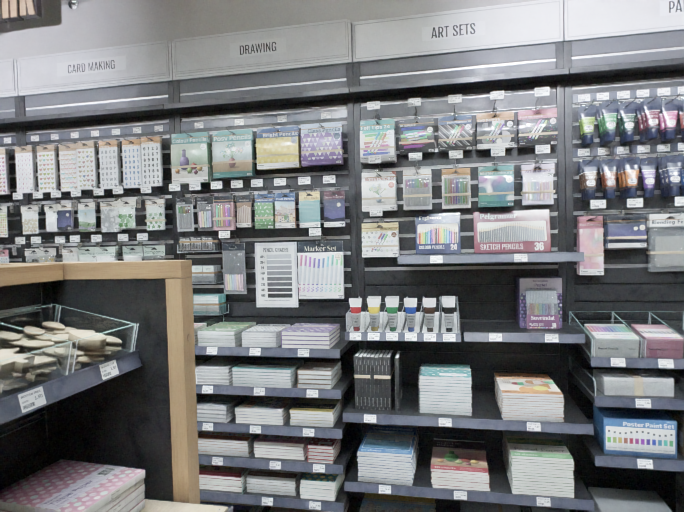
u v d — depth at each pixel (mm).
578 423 1810
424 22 2238
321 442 2044
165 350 1040
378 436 2125
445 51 2224
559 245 2160
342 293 2297
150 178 2466
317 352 1976
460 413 1926
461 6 2280
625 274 2115
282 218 2306
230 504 2207
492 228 2193
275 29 2376
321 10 2414
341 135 2235
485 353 2245
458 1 2282
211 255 2518
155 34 2599
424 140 2206
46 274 1037
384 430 2190
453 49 2217
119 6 2636
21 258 2735
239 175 2349
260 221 2348
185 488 1040
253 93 2426
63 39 2712
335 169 2356
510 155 2193
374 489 1947
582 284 2164
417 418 1905
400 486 1928
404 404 2066
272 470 2135
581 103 2126
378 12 2358
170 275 1029
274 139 2320
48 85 2645
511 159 2193
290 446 2057
